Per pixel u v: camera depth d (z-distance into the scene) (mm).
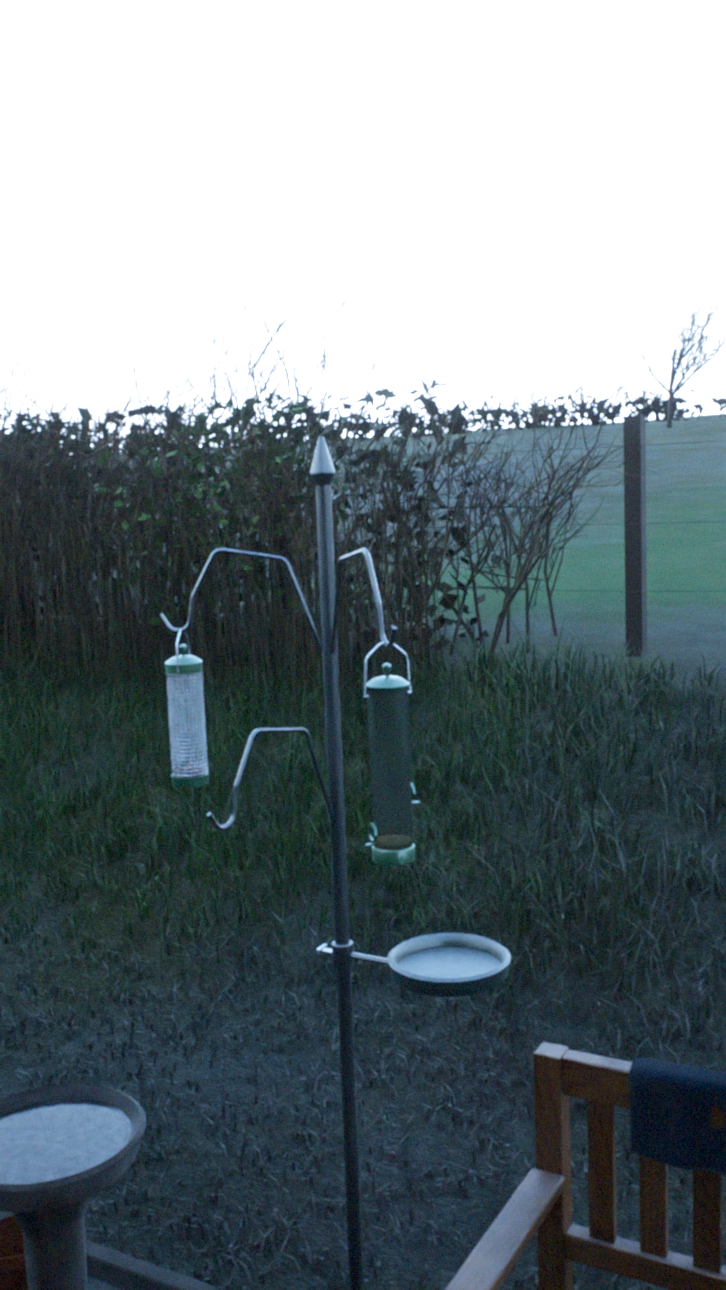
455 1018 4028
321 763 5581
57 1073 3867
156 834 5480
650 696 5478
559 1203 2096
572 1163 3221
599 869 4594
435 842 4843
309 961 4442
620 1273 2061
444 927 4481
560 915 4284
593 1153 2067
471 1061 3815
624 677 5579
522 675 5740
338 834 2032
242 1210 3063
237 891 4974
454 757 5453
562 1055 2073
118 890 5181
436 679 6103
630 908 4398
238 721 5865
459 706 5761
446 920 4480
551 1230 2110
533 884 4489
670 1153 1972
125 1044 4093
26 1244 2304
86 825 5647
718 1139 1946
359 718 5891
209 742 5950
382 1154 3362
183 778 2043
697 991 3911
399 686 1740
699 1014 3825
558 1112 2074
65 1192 2156
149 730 6318
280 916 4802
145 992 4432
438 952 2043
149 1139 3442
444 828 4970
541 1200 2012
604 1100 2034
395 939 4495
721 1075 1953
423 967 1981
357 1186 2116
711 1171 1954
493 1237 1917
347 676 6465
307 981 4376
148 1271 2795
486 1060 3805
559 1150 2082
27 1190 2131
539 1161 2104
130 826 5488
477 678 5863
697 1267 2001
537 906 4356
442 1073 3740
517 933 4410
